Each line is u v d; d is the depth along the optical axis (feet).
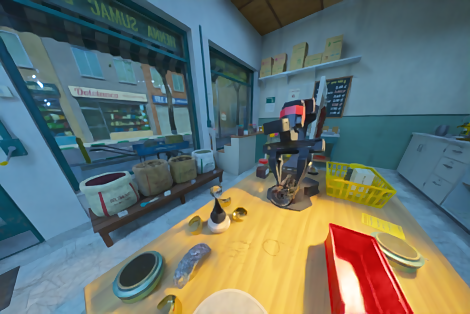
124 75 29.926
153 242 1.319
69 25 6.515
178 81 40.156
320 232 1.379
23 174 3.441
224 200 1.797
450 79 6.352
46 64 21.687
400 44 6.967
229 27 8.005
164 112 39.178
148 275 0.920
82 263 3.579
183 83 41.600
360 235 1.085
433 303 0.818
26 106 3.380
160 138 31.136
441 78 6.506
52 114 23.880
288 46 10.190
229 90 33.948
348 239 1.142
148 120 37.072
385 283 0.812
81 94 25.335
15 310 2.669
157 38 6.069
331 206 1.780
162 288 0.950
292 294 0.896
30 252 3.900
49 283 3.133
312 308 0.825
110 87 28.548
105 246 4.066
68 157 15.533
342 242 1.178
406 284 0.922
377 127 8.547
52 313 2.623
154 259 1.029
